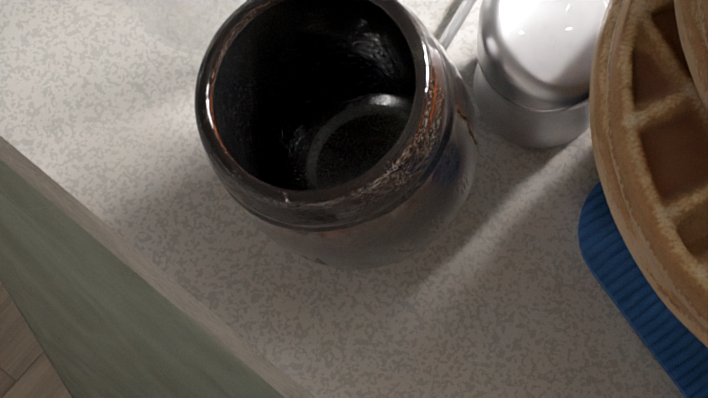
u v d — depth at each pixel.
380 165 0.603
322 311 0.688
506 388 0.678
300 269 0.692
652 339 0.677
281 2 0.631
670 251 0.533
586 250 0.688
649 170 0.540
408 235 0.641
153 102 0.713
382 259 0.653
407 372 0.680
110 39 0.721
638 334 0.681
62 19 0.724
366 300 0.689
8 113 0.713
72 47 0.720
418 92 0.607
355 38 0.673
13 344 1.630
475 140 0.655
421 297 0.689
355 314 0.687
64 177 0.705
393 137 0.692
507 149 0.705
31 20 0.724
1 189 0.815
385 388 0.679
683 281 0.532
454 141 0.629
